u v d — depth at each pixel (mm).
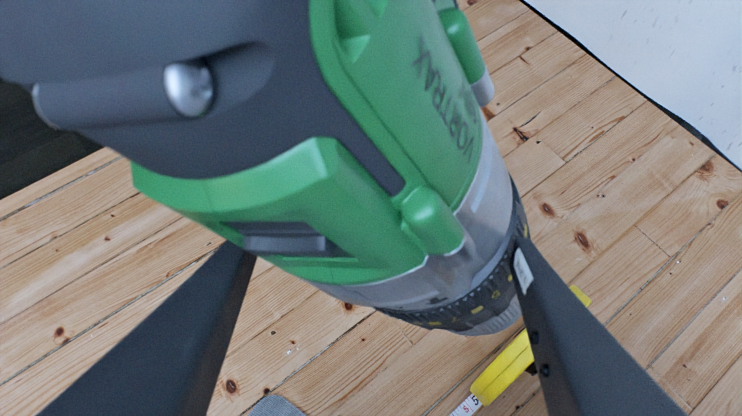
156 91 64
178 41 62
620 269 617
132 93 66
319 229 95
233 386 525
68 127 73
